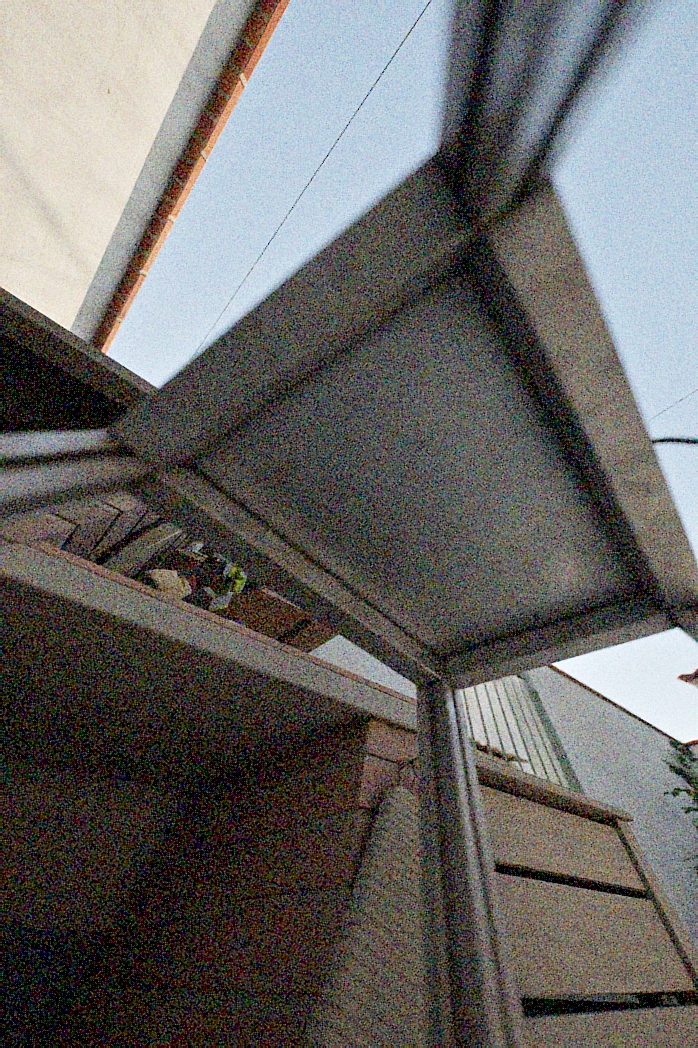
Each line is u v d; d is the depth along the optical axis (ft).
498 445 0.766
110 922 1.513
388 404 0.712
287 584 0.888
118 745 1.598
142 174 3.162
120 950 1.334
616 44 0.269
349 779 1.201
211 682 1.243
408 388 0.692
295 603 0.934
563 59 0.252
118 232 3.426
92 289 3.713
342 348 0.635
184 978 1.022
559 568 0.998
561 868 1.513
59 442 0.549
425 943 0.616
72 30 2.212
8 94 2.237
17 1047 1.192
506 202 0.426
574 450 0.736
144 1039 0.956
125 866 1.665
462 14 0.268
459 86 0.320
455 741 0.959
